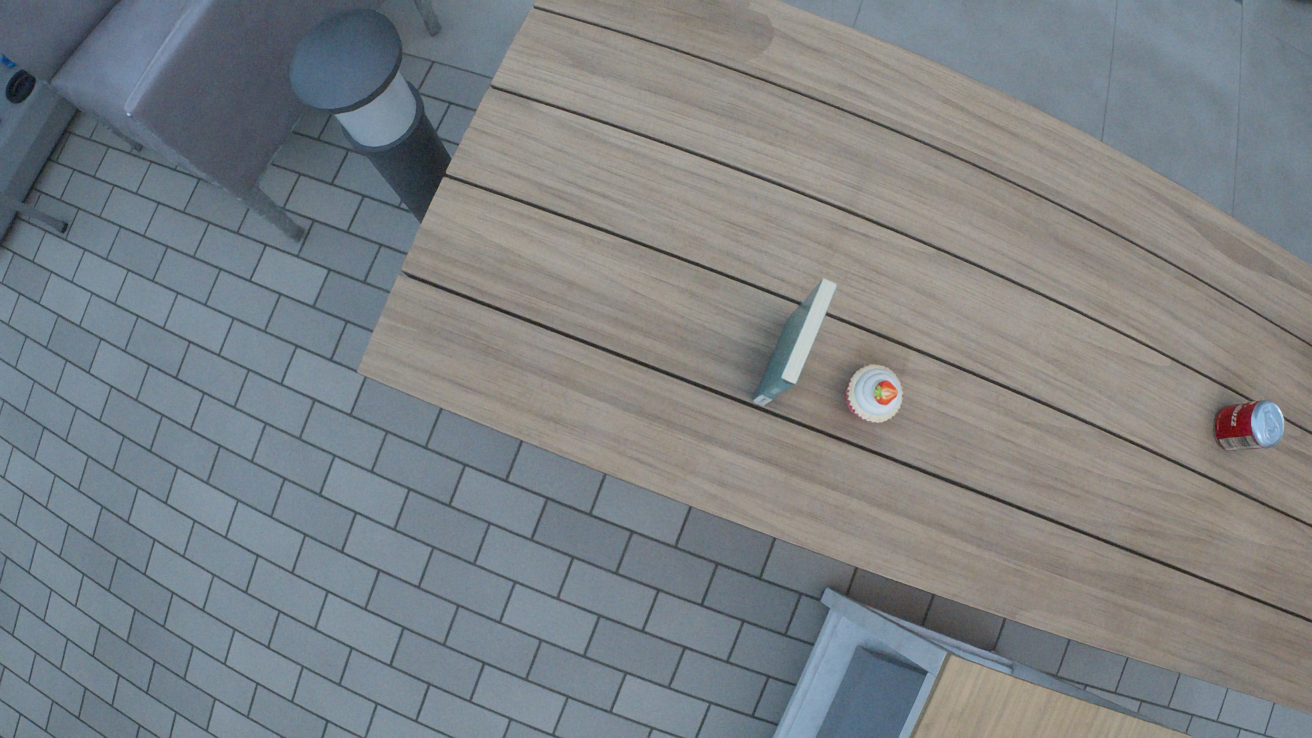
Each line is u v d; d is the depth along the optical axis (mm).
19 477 1596
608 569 1593
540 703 1548
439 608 1575
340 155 1725
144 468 1608
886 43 956
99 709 1512
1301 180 1764
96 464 1606
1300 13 1860
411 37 1775
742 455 874
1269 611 845
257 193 1442
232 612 1563
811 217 917
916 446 877
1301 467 876
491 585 1584
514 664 1560
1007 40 1797
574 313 896
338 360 1652
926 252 912
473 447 1627
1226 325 905
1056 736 872
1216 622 843
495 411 878
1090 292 908
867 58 952
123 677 1528
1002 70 1782
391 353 887
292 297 1672
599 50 948
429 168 1095
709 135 931
